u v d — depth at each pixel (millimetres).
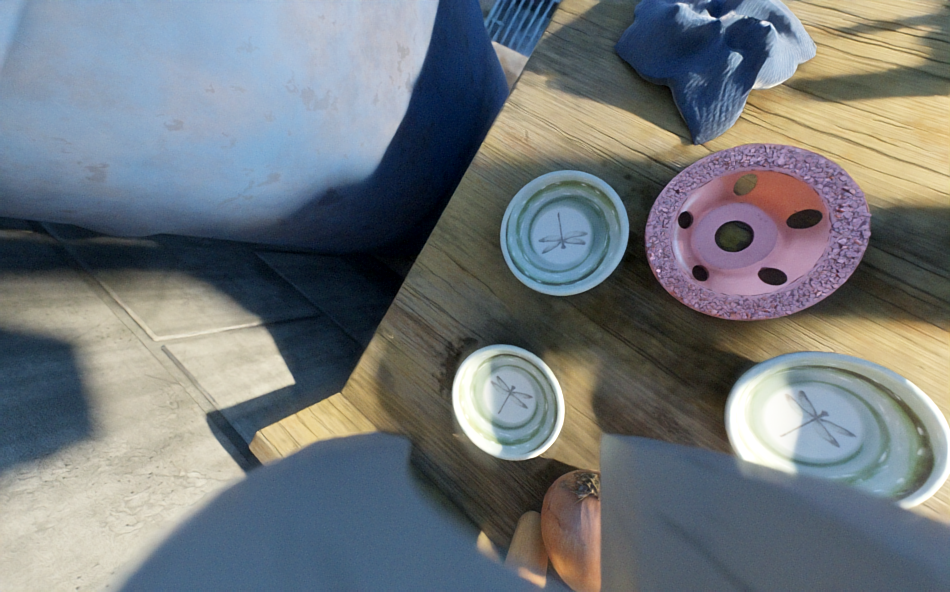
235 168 262
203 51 199
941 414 179
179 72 199
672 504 62
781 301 202
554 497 226
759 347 222
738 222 223
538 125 266
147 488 244
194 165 248
